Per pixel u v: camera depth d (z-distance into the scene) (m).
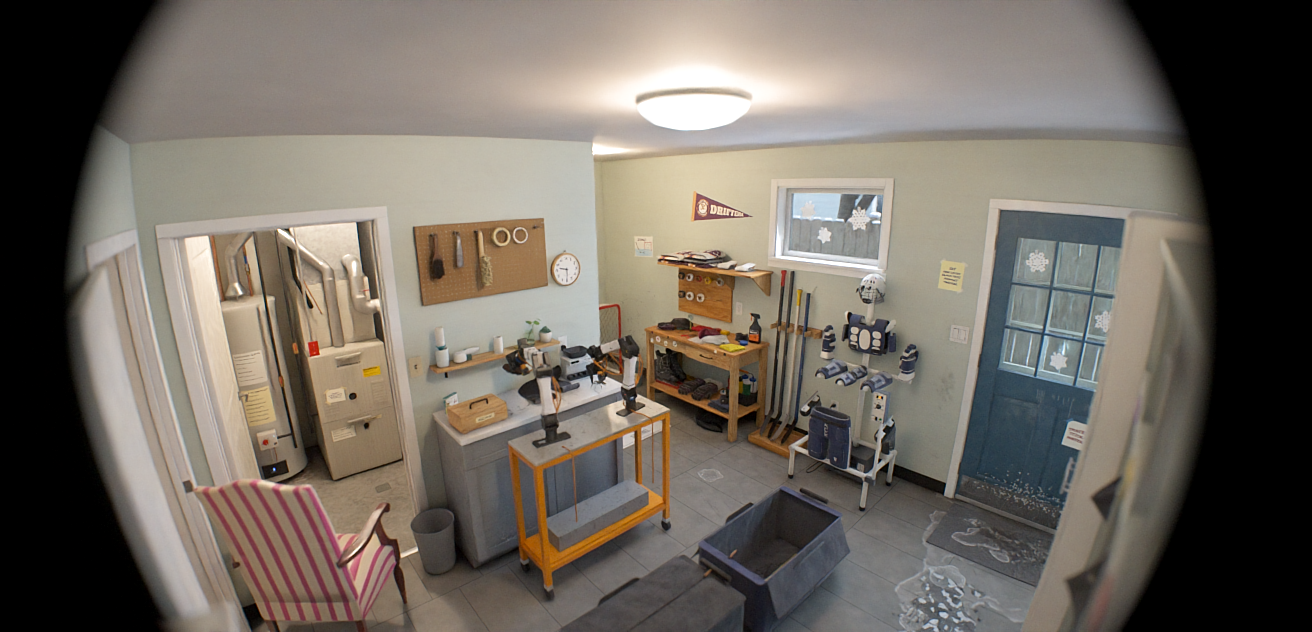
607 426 2.790
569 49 1.044
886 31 0.894
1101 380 1.346
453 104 1.670
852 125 2.417
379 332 4.038
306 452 4.120
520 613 2.532
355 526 3.189
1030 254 2.812
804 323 4.033
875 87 1.444
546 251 3.191
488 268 2.823
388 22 0.801
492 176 2.869
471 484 2.654
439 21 0.819
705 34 0.951
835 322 3.888
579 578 2.788
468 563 2.894
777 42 1.000
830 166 3.696
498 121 2.152
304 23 0.756
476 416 2.639
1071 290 2.661
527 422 2.800
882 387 3.330
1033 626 1.558
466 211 2.805
